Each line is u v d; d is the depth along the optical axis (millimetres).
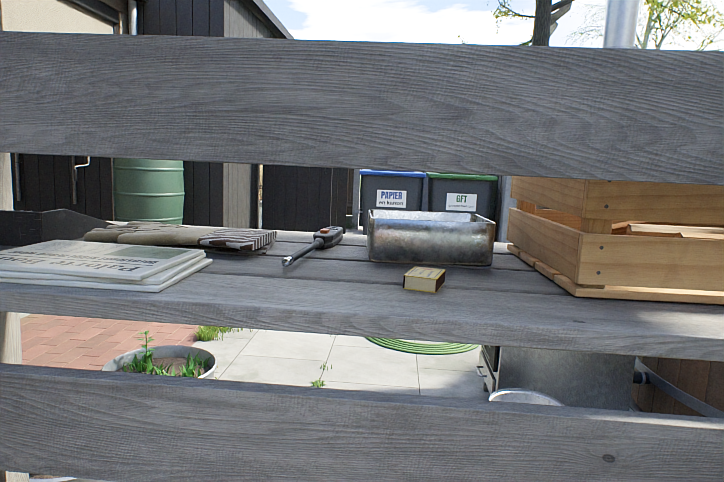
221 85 409
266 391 448
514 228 772
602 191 508
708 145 387
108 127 422
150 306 464
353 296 504
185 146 419
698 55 378
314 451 450
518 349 2068
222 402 450
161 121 418
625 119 389
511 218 792
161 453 462
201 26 4296
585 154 395
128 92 416
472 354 2980
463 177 4358
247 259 661
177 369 1973
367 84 400
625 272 519
